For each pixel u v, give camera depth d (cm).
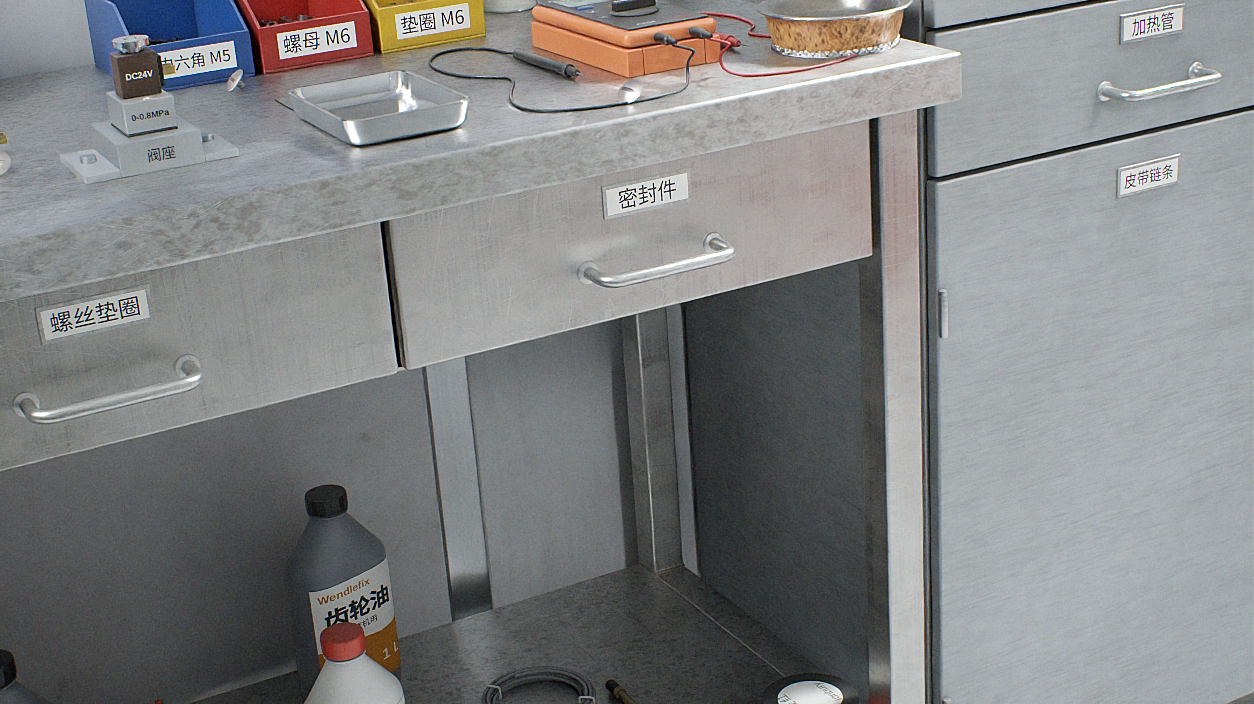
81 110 150.9
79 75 164.6
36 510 180.1
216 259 126.9
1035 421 174.7
